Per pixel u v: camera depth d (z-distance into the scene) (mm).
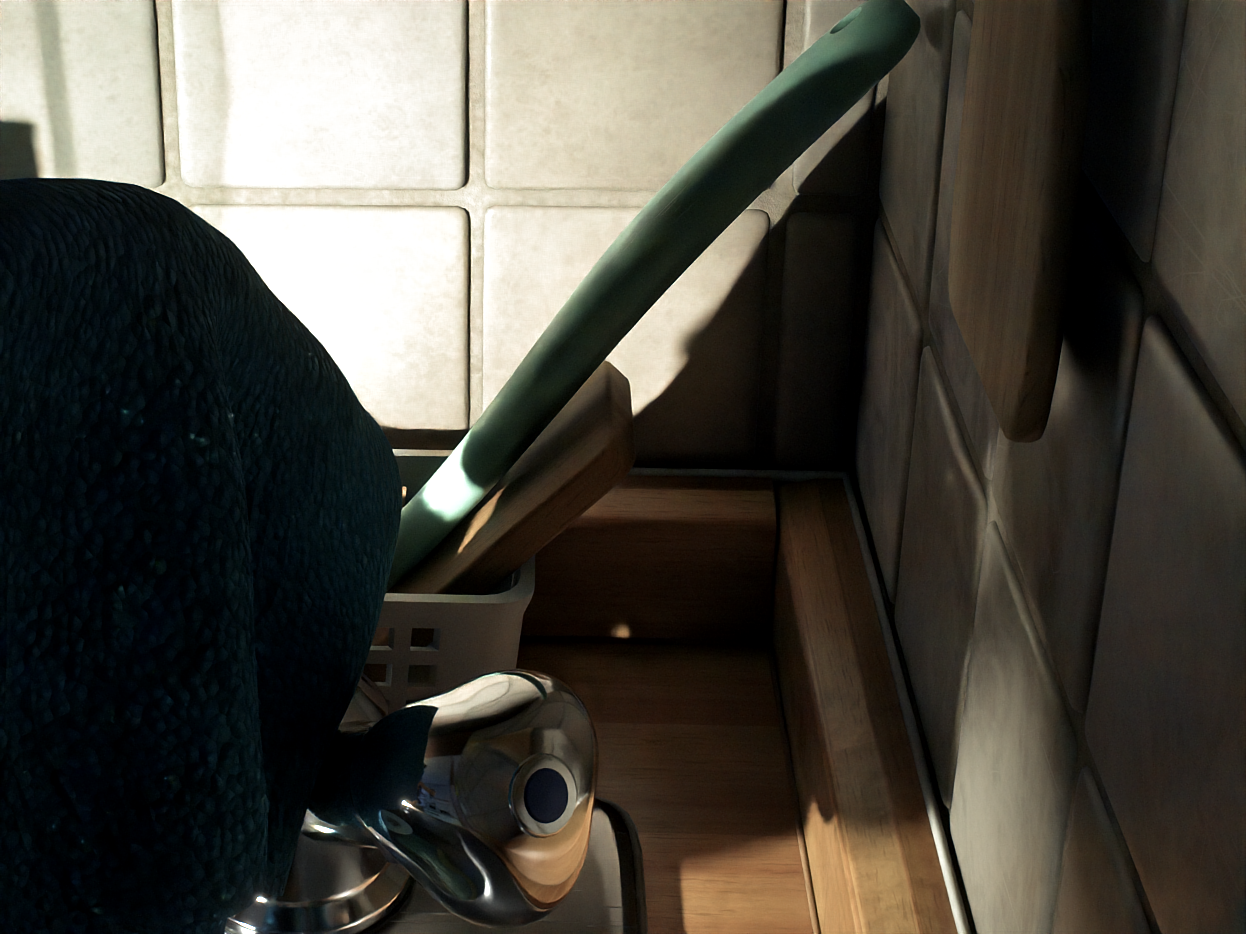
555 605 561
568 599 560
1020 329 320
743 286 543
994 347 338
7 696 329
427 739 388
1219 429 262
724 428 560
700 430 560
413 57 522
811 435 559
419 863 392
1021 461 367
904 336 485
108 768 341
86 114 533
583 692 543
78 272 323
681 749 521
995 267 338
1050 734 342
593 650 561
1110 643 308
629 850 482
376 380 559
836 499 551
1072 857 328
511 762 387
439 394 560
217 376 353
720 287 543
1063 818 337
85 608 336
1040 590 351
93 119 533
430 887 398
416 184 535
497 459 497
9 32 525
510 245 541
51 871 341
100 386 334
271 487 397
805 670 492
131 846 344
